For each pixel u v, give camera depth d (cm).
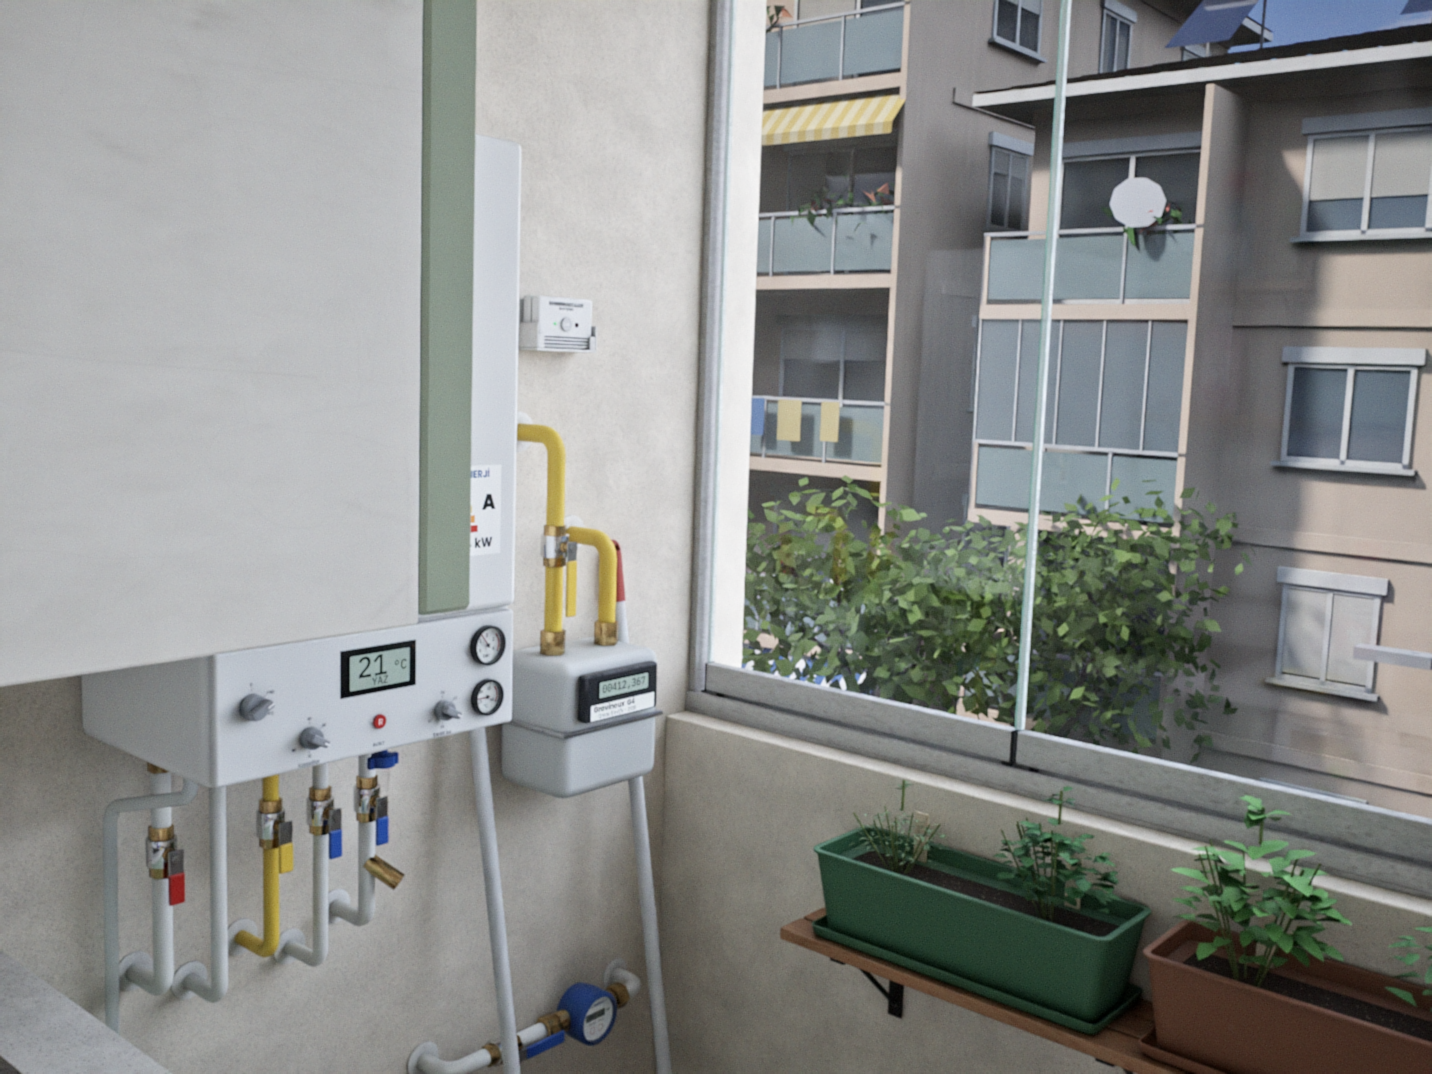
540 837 212.2
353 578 35.7
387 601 36.6
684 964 233.2
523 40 192.8
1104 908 171.2
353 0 33.9
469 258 37.7
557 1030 208.4
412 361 36.4
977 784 198.3
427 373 37.0
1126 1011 174.3
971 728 200.1
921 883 180.8
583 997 211.8
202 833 167.7
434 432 37.4
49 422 29.4
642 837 215.3
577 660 194.2
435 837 196.1
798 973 216.7
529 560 204.2
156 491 31.4
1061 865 178.0
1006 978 175.3
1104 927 175.1
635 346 216.6
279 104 32.7
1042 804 190.3
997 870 189.0
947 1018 198.9
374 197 35.0
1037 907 180.9
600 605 204.8
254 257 32.6
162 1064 166.9
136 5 29.8
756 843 220.6
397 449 36.4
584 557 213.0
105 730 149.6
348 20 33.9
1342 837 166.9
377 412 35.7
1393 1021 151.7
